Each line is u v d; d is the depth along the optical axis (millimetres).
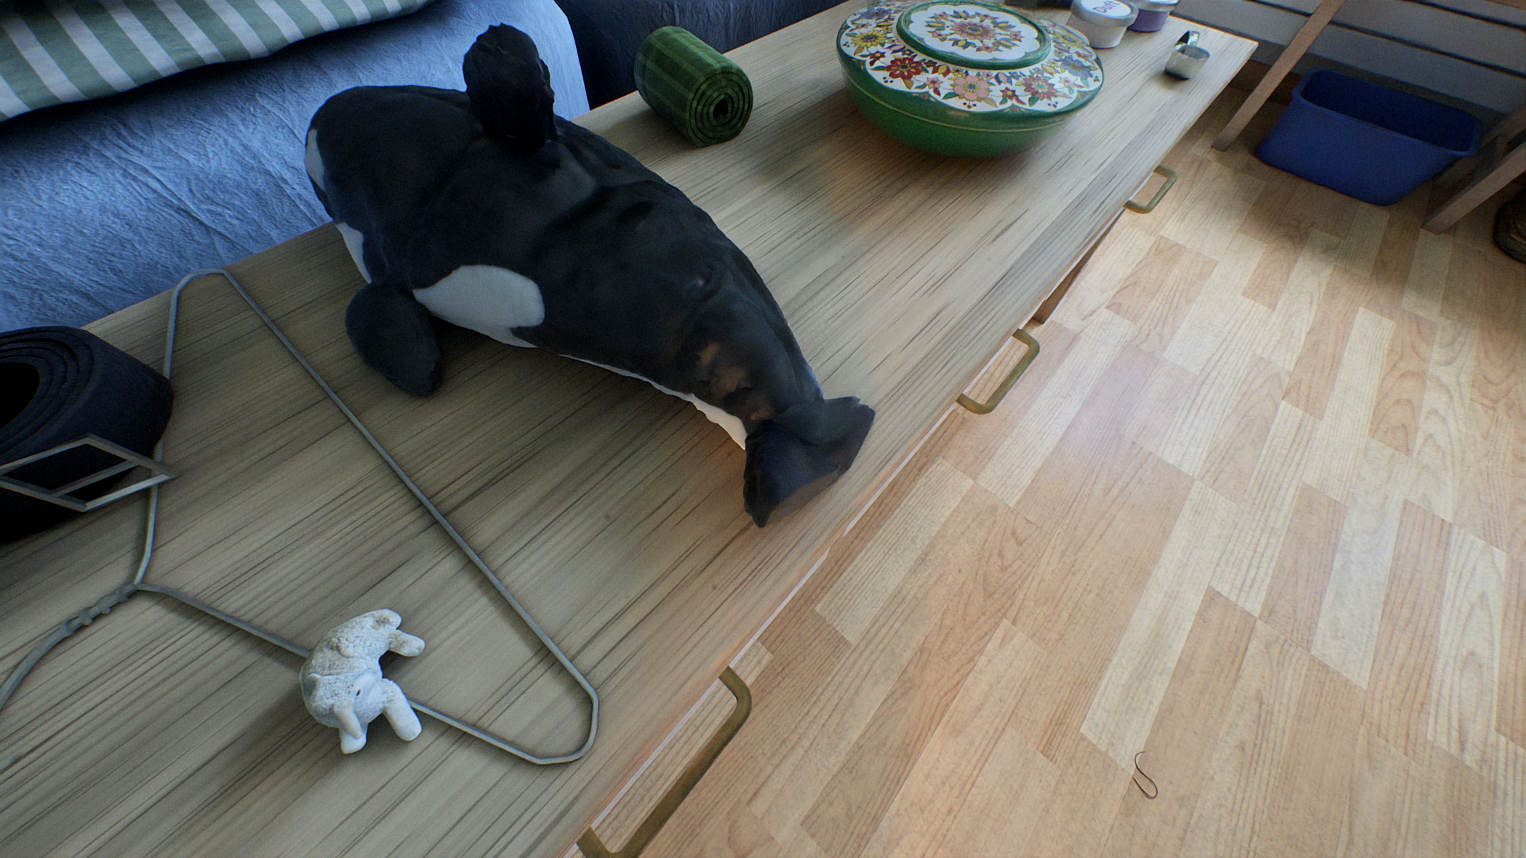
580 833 194
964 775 580
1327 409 893
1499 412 905
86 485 236
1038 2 648
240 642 213
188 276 323
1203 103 515
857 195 404
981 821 557
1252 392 907
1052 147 456
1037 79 386
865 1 626
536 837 182
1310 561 737
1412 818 575
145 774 188
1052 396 884
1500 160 1088
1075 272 872
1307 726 621
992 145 396
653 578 234
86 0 307
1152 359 940
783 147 438
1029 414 861
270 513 244
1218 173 1300
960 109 371
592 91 619
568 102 505
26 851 175
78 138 311
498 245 245
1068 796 573
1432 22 1230
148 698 201
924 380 304
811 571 382
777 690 619
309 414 274
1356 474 822
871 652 647
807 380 253
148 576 226
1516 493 814
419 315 278
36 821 179
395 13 379
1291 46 1166
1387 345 985
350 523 242
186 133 335
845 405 266
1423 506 794
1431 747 614
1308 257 1126
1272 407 890
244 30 321
